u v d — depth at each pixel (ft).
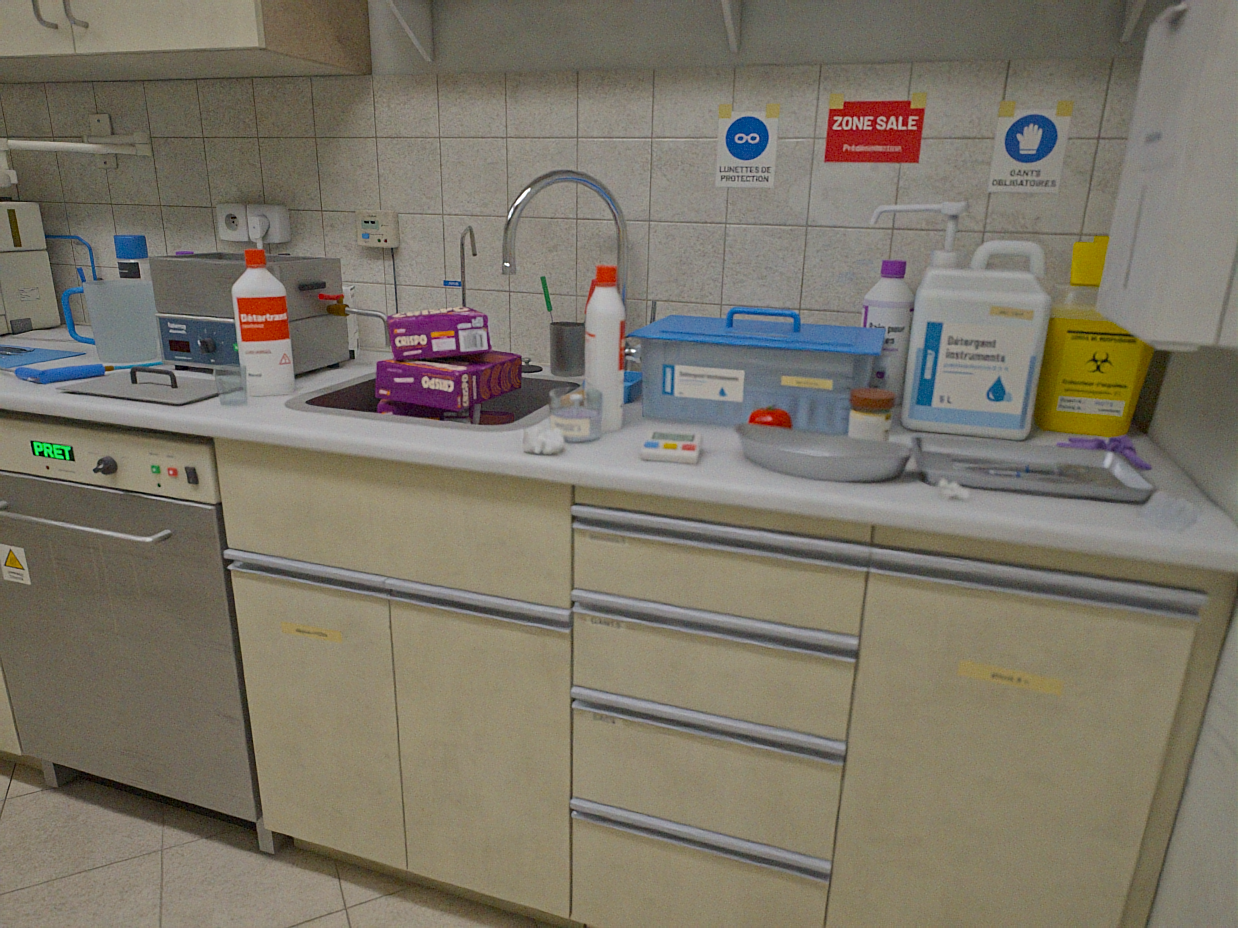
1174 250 2.874
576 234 5.487
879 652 3.561
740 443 4.078
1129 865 3.477
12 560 5.182
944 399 4.239
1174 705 3.238
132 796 5.891
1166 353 4.280
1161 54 3.218
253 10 4.601
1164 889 3.452
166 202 6.449
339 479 4.219
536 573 4.003
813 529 3.503
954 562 3.319
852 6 4.637
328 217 6.037
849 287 5.042
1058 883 3.600
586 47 5.150
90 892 5.084
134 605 4.946
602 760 4.191
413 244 5.883
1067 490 3.402
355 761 4.748
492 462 3.826
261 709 4.872
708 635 3.777
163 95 6.186
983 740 3.525
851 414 3.875
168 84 6.146
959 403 4.221
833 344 4.125
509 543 4.004
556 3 5.133
